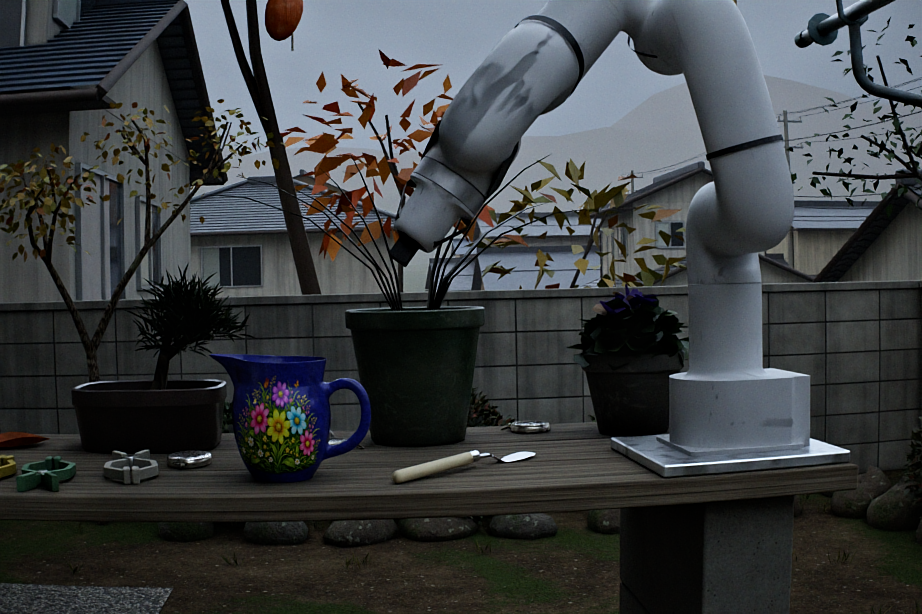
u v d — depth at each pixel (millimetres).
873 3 1638
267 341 6633
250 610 4430
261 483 1100
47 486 1051
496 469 1162
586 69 1145
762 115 1048
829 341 6912
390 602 4558
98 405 1279
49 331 6523
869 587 4367
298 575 5000
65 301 6017
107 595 4572
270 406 1082
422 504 1048
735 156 1046
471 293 6708
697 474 1079
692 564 1141
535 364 6768
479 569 5074
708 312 1155
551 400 6774
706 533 1102
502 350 6744
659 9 1089
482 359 6736
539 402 6768
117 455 1192
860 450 6946
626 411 1361
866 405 6943
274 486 1084
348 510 1043
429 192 1111
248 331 6622
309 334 6652
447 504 1050
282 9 1427
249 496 1036
